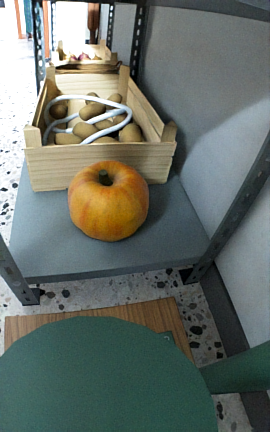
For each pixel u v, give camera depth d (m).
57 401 0.076
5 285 0.458
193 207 0.509
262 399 0.292
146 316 0.426
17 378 0.080
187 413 0.077
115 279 0.504
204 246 0.440
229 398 0.348
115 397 0.080
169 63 0.576
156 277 0.518
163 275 0.523
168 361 0.093
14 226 0.421
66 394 0.079
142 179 0.389
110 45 1.305
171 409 0.078
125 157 0.466
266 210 0.316
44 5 1.481
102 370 0.088
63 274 0.371
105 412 0.076
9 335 0.365
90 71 0.829
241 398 0.345
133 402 0.080
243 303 0.375
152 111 0.571
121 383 0.085
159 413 0.077
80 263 0.388
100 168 0.382
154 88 0.712
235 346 0.378
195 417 0.076
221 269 0.444
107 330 0.100
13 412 0.070
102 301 0.467
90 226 0.357
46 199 0.477
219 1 0.300
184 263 0.431
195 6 0.368
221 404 0.340
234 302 0.402
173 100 0.587
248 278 0.363
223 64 0.359
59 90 0.771
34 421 0.069
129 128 0.591
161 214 0.484
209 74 0.408
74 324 0.100
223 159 0.411
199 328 0.445
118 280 0.503
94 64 0.916
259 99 0.296
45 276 0.366
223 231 0.369
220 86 0.383
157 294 0.490
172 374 0.089
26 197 0.474
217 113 0.408
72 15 1.603
